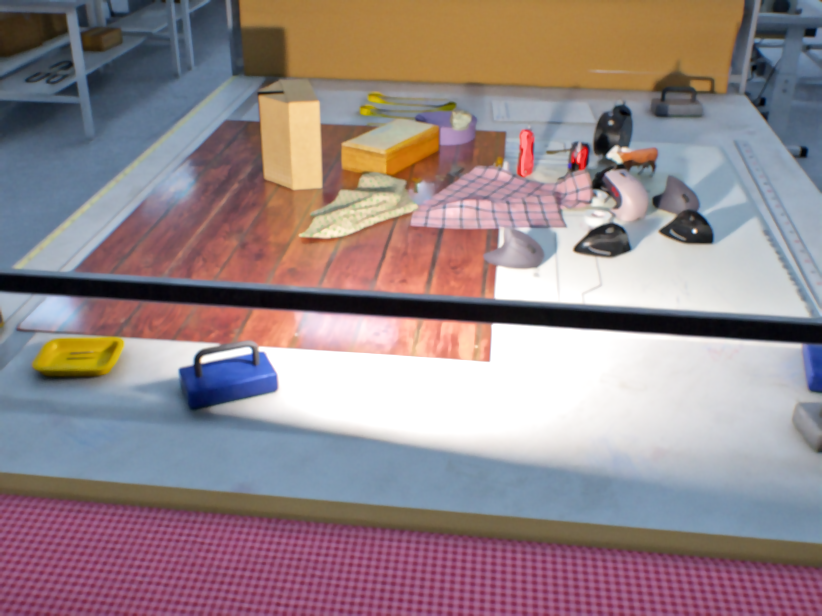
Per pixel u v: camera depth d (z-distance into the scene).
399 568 1.087
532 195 2.175
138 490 1.223
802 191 2.211
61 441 1.318
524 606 1.036
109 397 1.418
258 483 1.237
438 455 1.293
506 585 1.064
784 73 4.896
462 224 2.012
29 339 1.574
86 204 2.119
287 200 2.137
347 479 1.245
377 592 1.054
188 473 1.255
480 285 1.754
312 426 1.353
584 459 1.286
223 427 1.350
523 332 1.602
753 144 2.527
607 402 1.411
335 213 1.973
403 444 1.315
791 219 2.057
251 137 2.554
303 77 3.141
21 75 5.521
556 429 1.349
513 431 1.344
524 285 1.762
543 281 1.777
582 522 1.171
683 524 1.169
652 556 1.106
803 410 1.333
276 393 1.430
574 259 1.866
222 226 2.001
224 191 2.187
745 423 1.364
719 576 1.078
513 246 1.809
